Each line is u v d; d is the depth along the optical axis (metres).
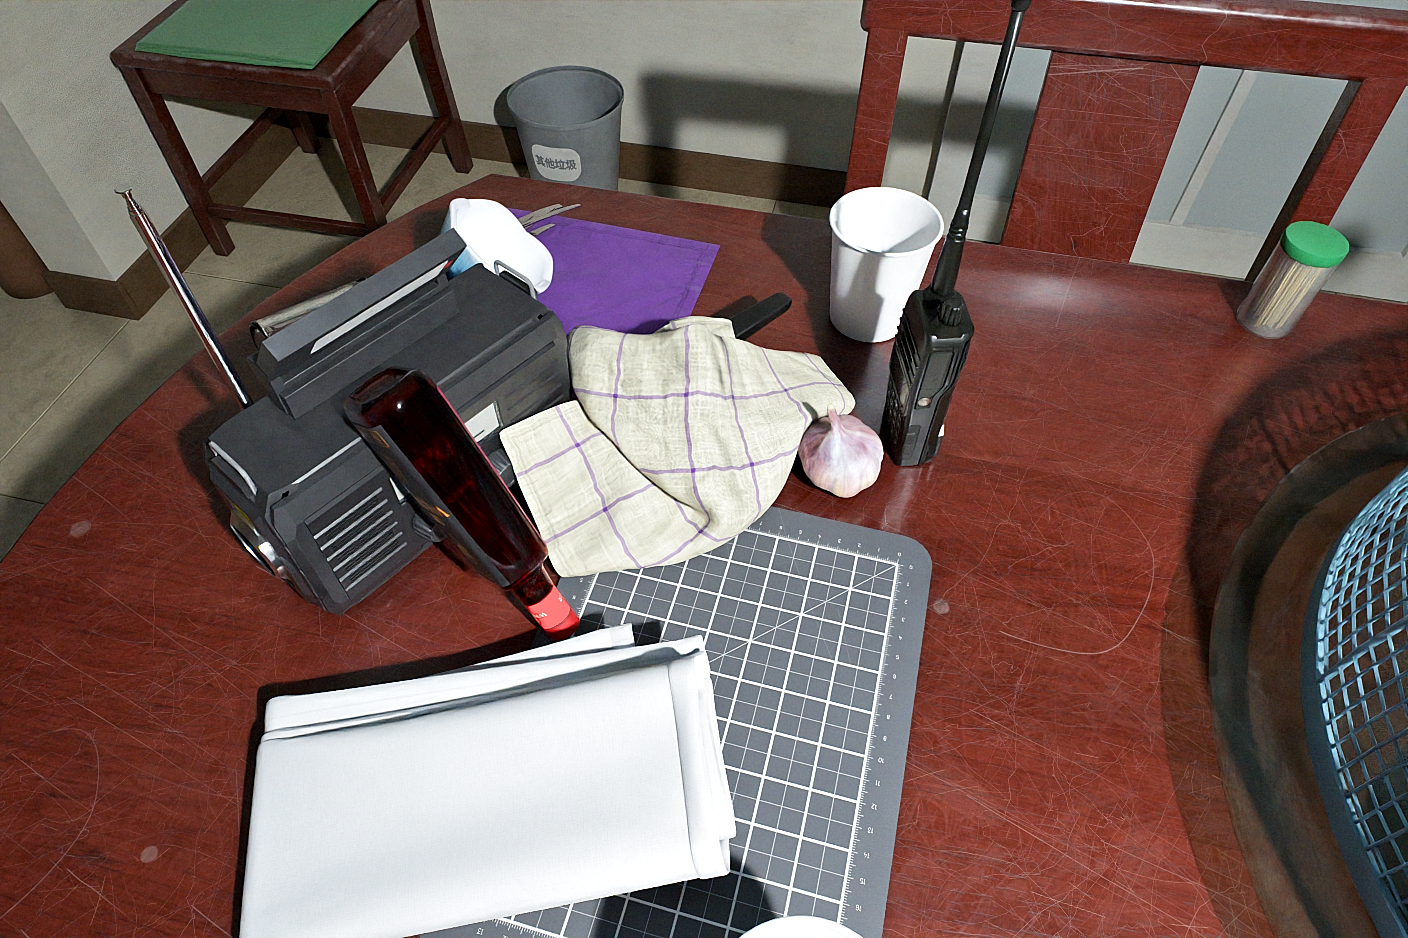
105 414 1.658
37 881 0.446
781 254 0.755
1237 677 0.518
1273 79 1.605
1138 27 0.718
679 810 0.398
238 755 0.487
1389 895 0.396
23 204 1.641
